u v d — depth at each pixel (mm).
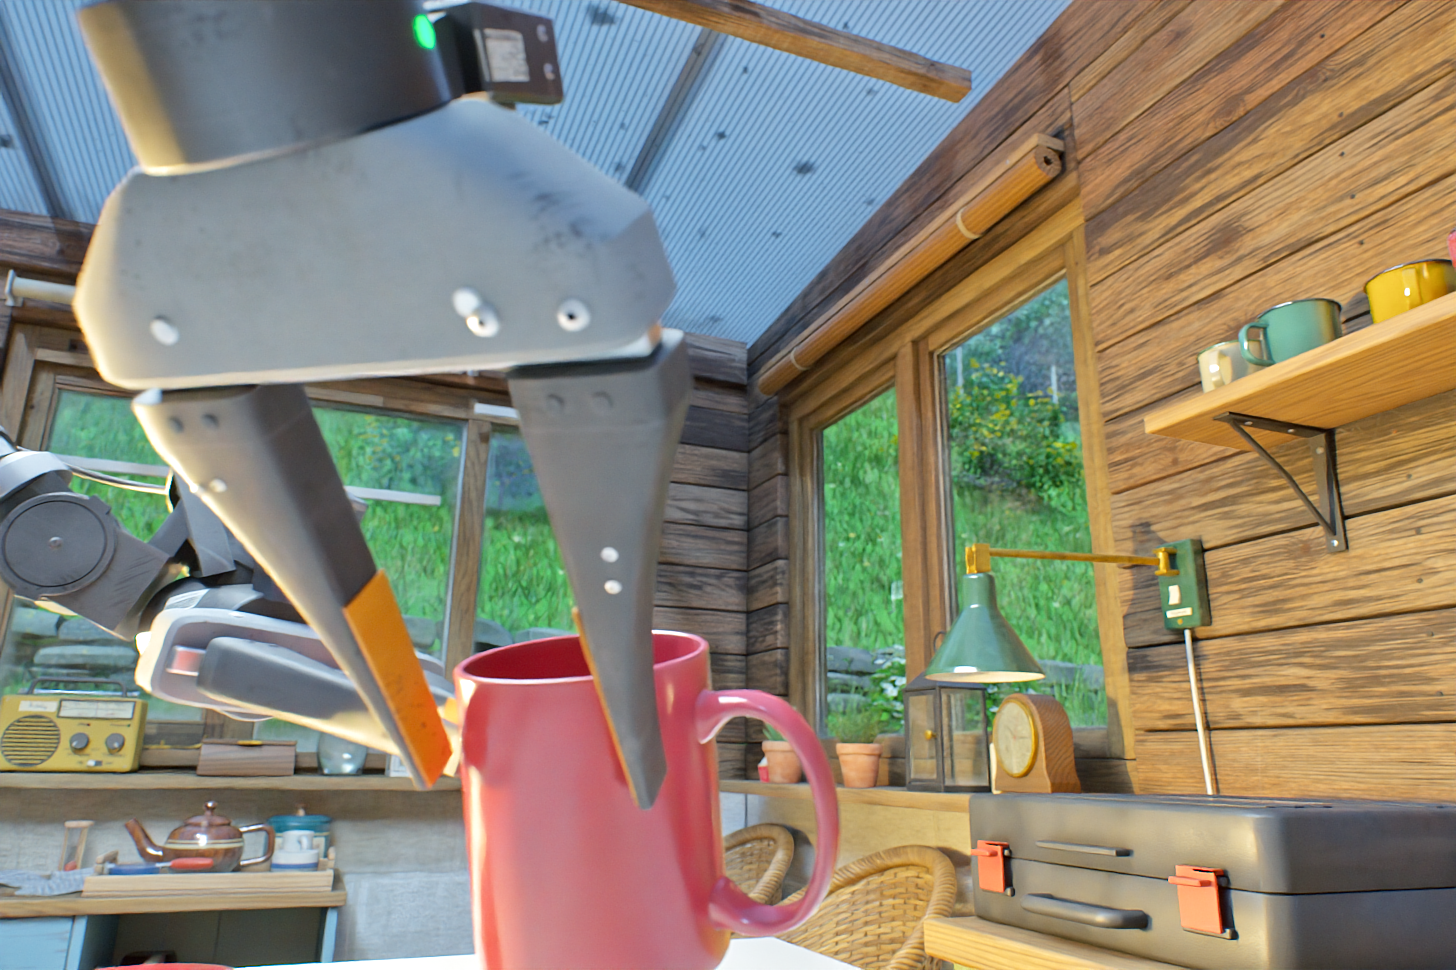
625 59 1891
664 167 2200
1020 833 940
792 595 2596
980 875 969
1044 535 8936
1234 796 1022
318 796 2262
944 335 2099
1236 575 1300
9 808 2043
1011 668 1202
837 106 2019
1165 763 1371
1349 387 1067
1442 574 1059
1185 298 1437
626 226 193
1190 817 763
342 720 373
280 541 253
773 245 2497
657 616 2679
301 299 203
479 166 182
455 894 2317
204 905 1763
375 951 2225
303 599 262
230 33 169
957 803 1531
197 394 239
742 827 2617
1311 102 1281
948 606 1997
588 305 188
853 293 2283
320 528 255
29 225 2313
